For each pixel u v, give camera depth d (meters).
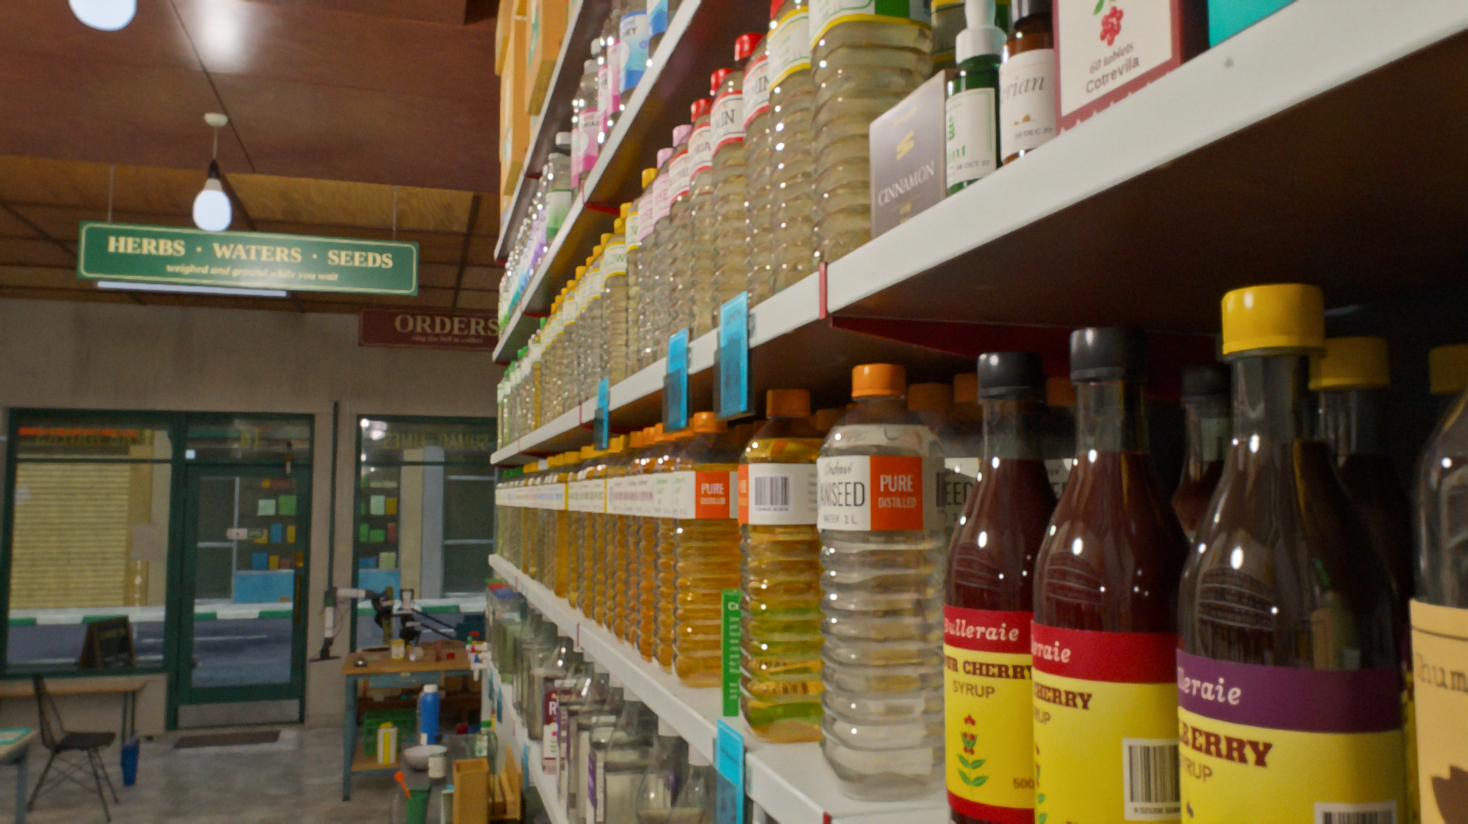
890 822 0.592
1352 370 0.458
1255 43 0.307
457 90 4.086
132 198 5.565
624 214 1.458
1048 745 0.420
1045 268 0.500
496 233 6.298
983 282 0.532
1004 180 0.438
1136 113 0.358
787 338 0.719
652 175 1.302
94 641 8.934
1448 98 0.287
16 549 17.983
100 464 18.435
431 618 10.622
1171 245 0.454
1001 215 0.439
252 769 7.357
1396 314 0.605
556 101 2.068
